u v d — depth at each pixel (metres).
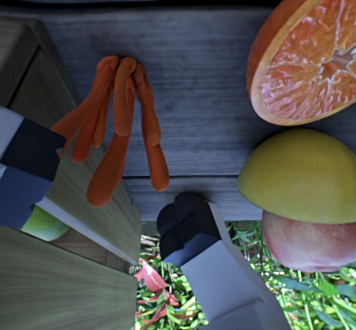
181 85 0.123
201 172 0.209
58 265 0.101
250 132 0.158
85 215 0.131
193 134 0.160
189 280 0.074
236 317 0.059
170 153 0.181
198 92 0.127
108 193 0.079
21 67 0.078
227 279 0.067
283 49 0.072
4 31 0.079
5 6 0.095
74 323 0.114
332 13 0.066
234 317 0.059
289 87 0.086
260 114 0.095
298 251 0.178
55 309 0.097
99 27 0.096
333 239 0.162
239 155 0.184
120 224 0.204
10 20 0.089
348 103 0.099
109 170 0.083
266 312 0.057
